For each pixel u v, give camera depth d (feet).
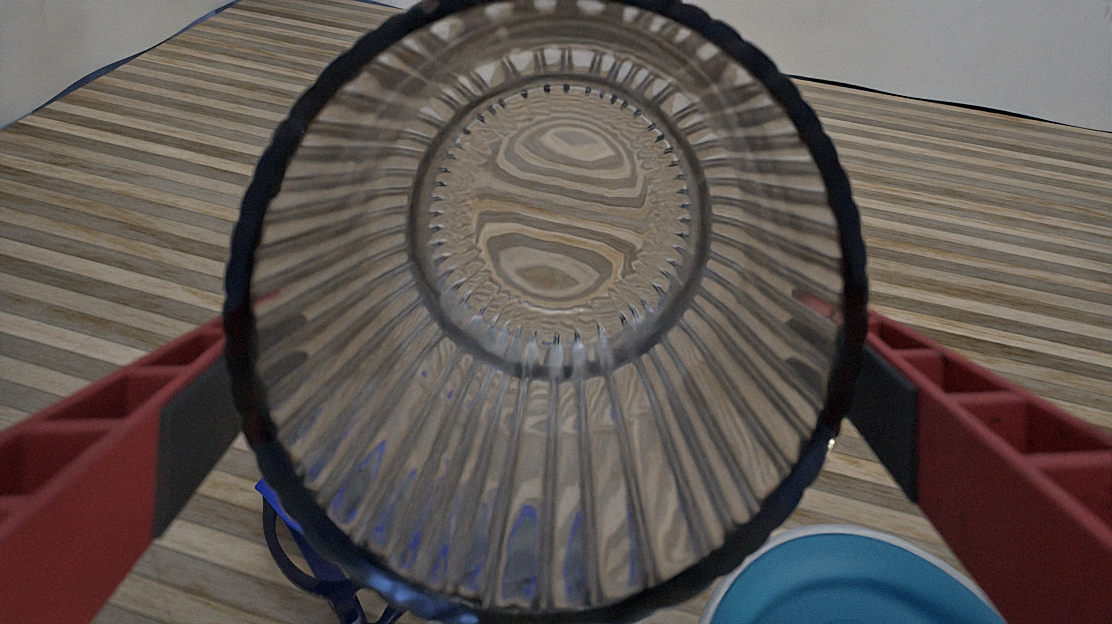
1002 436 0.269
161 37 2.136
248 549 0.948
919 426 0.281
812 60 2.267
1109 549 0.186
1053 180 1.882
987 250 1.613
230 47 2.147
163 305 1.288
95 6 1.931
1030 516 0.216
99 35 1.958
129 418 0.244
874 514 1.060
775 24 2.241
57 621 0.203
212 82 1.966
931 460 0.272
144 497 0.247
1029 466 0.223
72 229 1.433
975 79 2.181
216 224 1.482
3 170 1.572
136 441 0.241
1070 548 0.199
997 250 1.615
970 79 2.184
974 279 1.526
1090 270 1.579
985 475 0.238
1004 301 1.474
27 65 1.746
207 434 0.285
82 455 0.221
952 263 1.565
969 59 2.160
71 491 0.208
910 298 1.462
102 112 1.796
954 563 1.008
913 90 2.220
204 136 1.746
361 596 0.911
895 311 1.427
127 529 0.237
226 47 2.145
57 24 1.828
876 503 1.075
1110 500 0.226
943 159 1.930
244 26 2.274
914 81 2.209
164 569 0.920
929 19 2.130
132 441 0.239
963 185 1.830
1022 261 1.588
